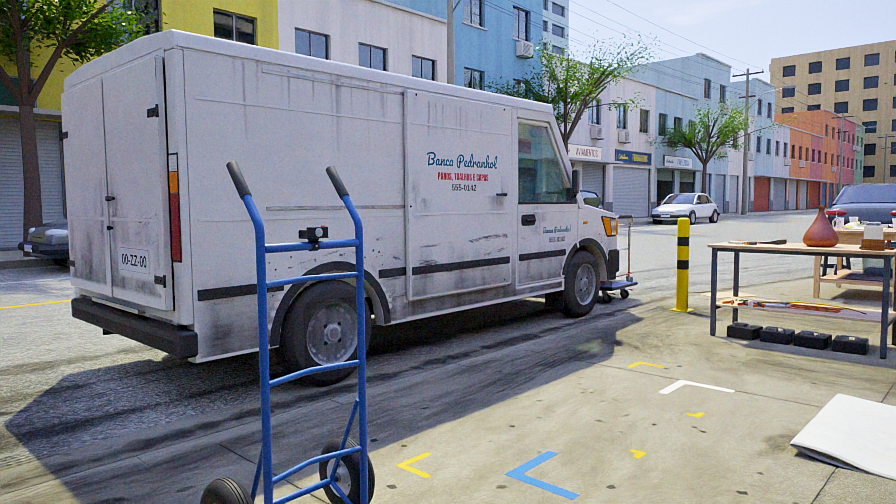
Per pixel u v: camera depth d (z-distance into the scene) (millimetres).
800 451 2597
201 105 2916
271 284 1696
